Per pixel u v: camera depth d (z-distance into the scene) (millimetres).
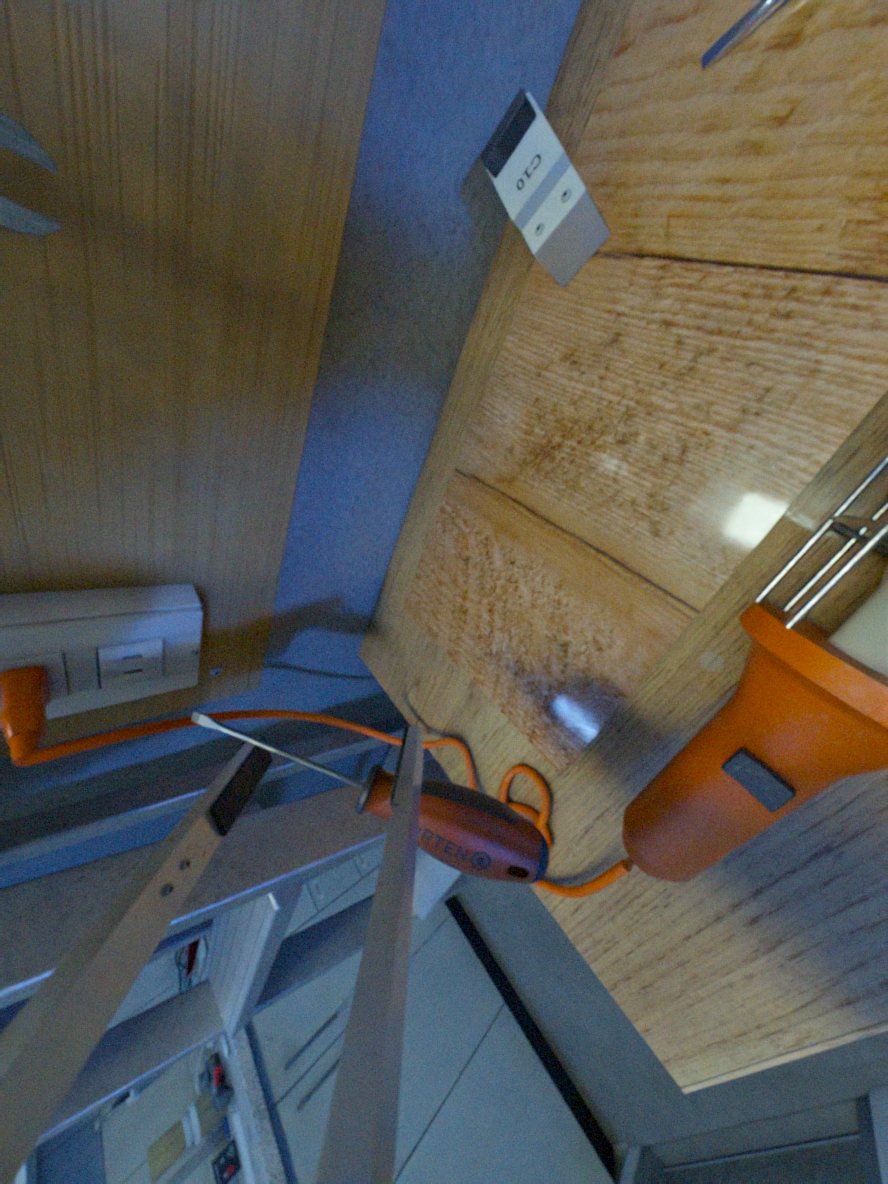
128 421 188
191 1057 1371
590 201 195
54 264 147
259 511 259
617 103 209
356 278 228
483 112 220
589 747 255
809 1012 186
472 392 299
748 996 204
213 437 216
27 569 196
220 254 175
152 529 223
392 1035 68
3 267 140
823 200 159
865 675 110
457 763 349
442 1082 1183
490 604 303
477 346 292
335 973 1296
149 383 185
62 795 303
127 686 234
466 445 306
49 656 195
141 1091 1288
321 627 387
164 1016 419
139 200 151
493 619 302
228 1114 1237
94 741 183
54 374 163
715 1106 1020
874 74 146
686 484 202
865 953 170
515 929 1469
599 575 239
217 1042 1264
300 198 182
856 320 155
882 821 163
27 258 142
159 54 136
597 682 246
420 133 207
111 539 212
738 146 176
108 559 217
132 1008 1422
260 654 336
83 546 206
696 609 204
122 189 147
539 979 1407
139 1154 1197
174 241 164
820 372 164
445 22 188
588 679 250
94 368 170
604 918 259
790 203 165
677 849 166
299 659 394
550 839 276
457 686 340
